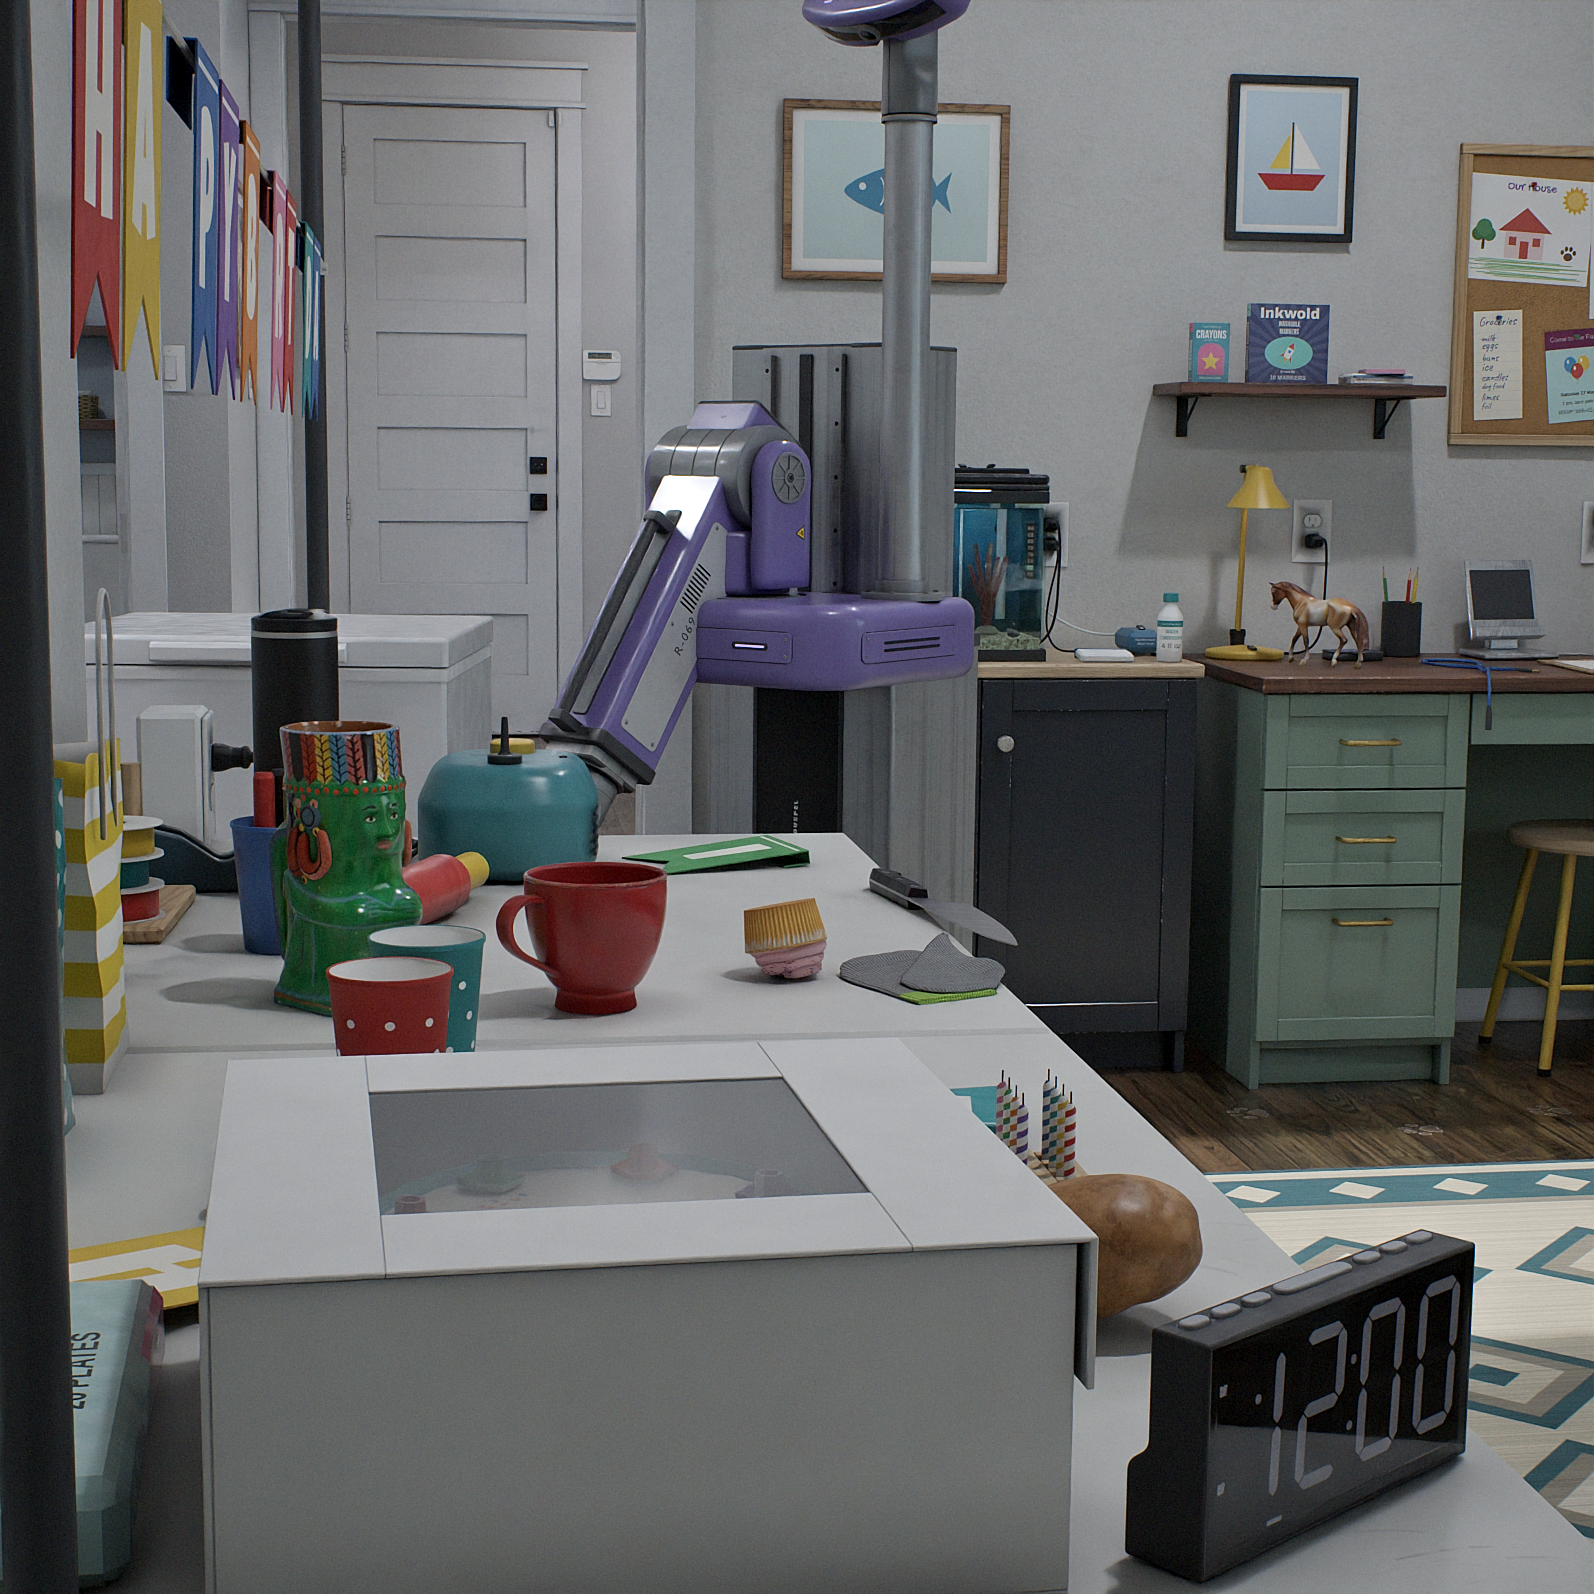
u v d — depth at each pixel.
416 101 9.687
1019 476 4.522
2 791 0.715
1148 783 4.570
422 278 9.829
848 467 2.849
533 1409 0.810
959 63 4.734
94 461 9.740
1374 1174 4.002
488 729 4.343
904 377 2.705
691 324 4.712
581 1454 0.815
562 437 9.955
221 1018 1.717
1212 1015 4.763
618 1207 0.861
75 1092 1.509
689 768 4.827
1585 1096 4.525
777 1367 0.824
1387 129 4.864
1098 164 4.797
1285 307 4.764
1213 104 4.811
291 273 1.789
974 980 1.832
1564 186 4.916
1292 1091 4.540
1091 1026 4.613
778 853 2.371
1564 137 4.915
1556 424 4.981
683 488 2.725
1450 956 4.546
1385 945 4.532
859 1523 0.837
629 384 9.982
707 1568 0.829
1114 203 4.811
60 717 2.392
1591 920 5.127
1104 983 4.611
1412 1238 0.966
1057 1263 0.837
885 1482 0.836
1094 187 4.801
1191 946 4.893
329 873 1.730
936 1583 0.845
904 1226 0.843
